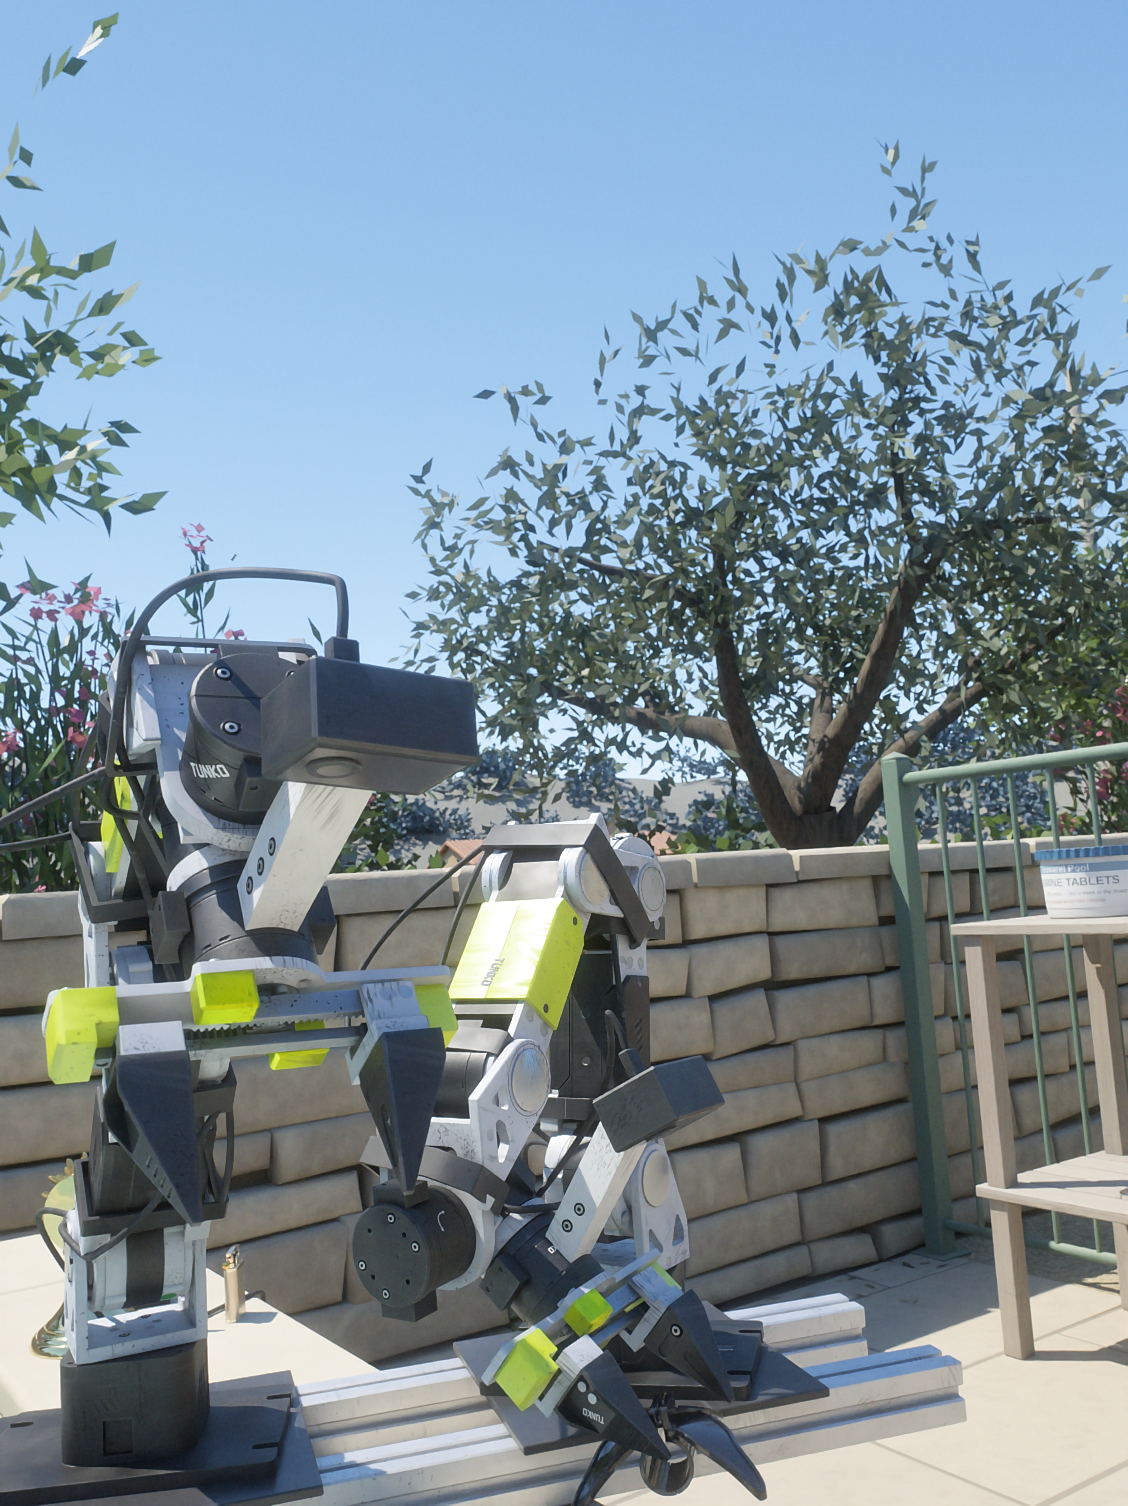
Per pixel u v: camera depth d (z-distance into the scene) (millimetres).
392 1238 740
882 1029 3197
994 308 6591
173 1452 798
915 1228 3123
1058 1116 3472
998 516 7185
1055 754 2826
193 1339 827
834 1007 3069
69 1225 815
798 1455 865
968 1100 3015
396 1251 739
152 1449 797
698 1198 2786
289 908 536
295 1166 2312
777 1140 2922
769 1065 2943
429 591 8797
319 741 450
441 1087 805
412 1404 927
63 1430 798
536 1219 789
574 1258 775
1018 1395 2242
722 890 2935
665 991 2815
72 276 4717
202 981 510
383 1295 743
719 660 7576
